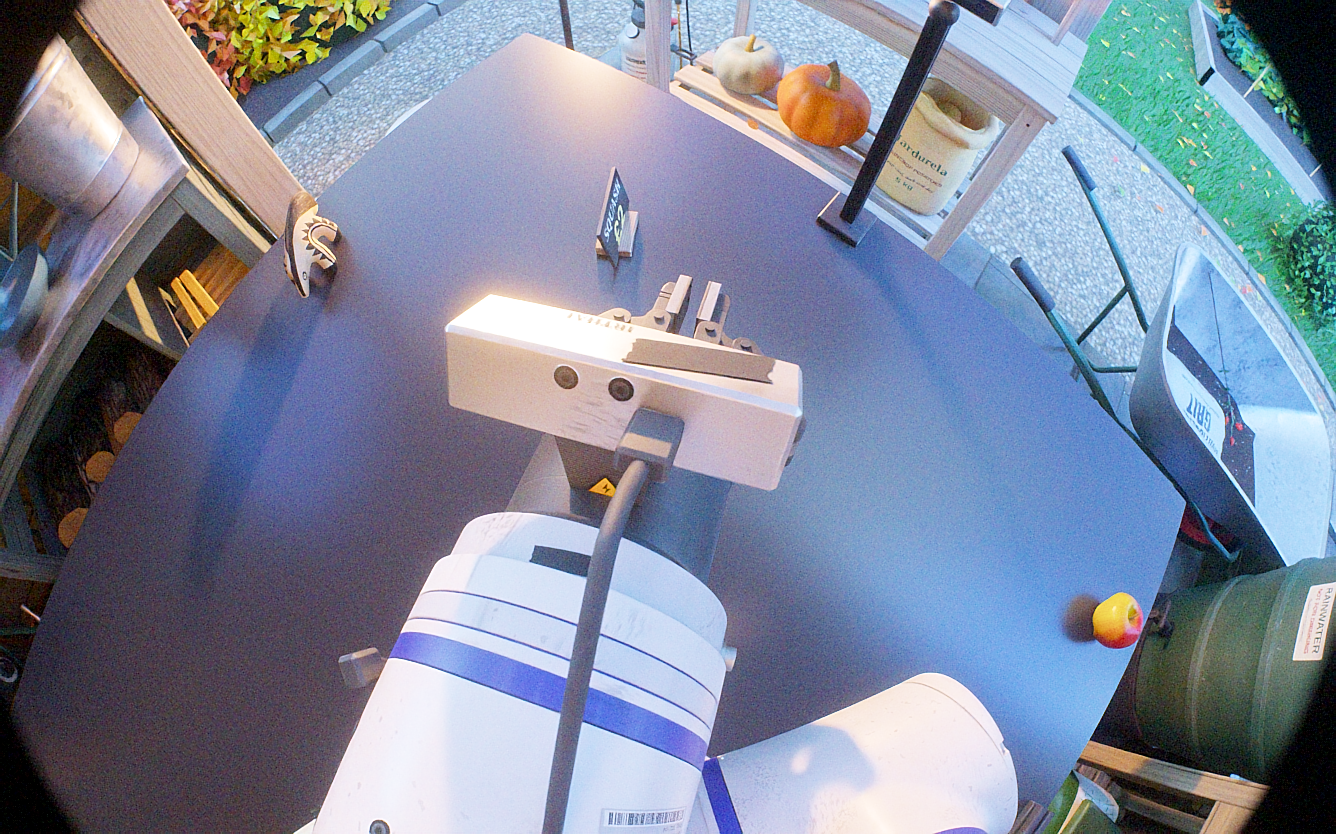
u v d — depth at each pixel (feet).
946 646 1.639
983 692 1.584
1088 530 1.735
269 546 1.728
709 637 0.484
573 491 0.531
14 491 2.065
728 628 1.675
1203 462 2.541
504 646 0.380
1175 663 2.411
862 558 1.732
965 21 2.160
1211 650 2.112
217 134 2.513
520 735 0.336
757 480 0.431
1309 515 2.268
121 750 1.412
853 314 1.977
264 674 1.589
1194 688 2.129
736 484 1.804
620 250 2.001
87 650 1.538
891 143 1.573
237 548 1.721
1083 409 1.876
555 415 0.443
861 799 0.546
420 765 0.315
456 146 2.226
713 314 0.892
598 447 0.465
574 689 0.287
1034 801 1.438
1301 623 1.417
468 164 2.191
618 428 0.435
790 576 1.720
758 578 1.719
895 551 1.736
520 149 2.208
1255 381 2.892
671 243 2.057
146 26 1.558
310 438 1.846
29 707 1.381
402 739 0.333
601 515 0.511
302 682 1.591
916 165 3.378
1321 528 2.130
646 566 0.460
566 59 2.393
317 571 1.709
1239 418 3.128
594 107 2.279
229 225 2.300
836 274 2.025
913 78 1.312
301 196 1.859
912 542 1.743
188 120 2.248
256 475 1.804
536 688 0.361
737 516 1.775
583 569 0.439
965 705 0.613
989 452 1.828
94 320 1.787
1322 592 1.355
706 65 4.272
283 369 1.926
